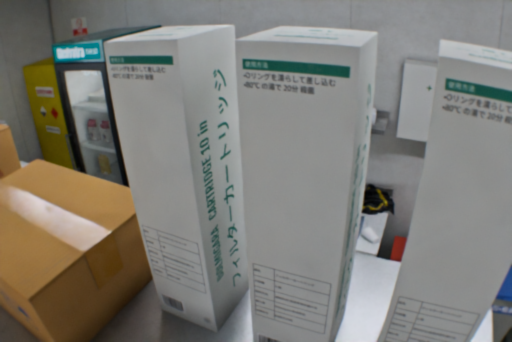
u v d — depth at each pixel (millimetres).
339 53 228
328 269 315
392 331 325
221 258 421
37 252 400
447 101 215
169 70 294
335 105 246
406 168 2438
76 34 3156
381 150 2461
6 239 420
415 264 281
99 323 440
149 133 337
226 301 456
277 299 361
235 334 447
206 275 398
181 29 342
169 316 473
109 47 311
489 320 426
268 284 356
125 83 322
